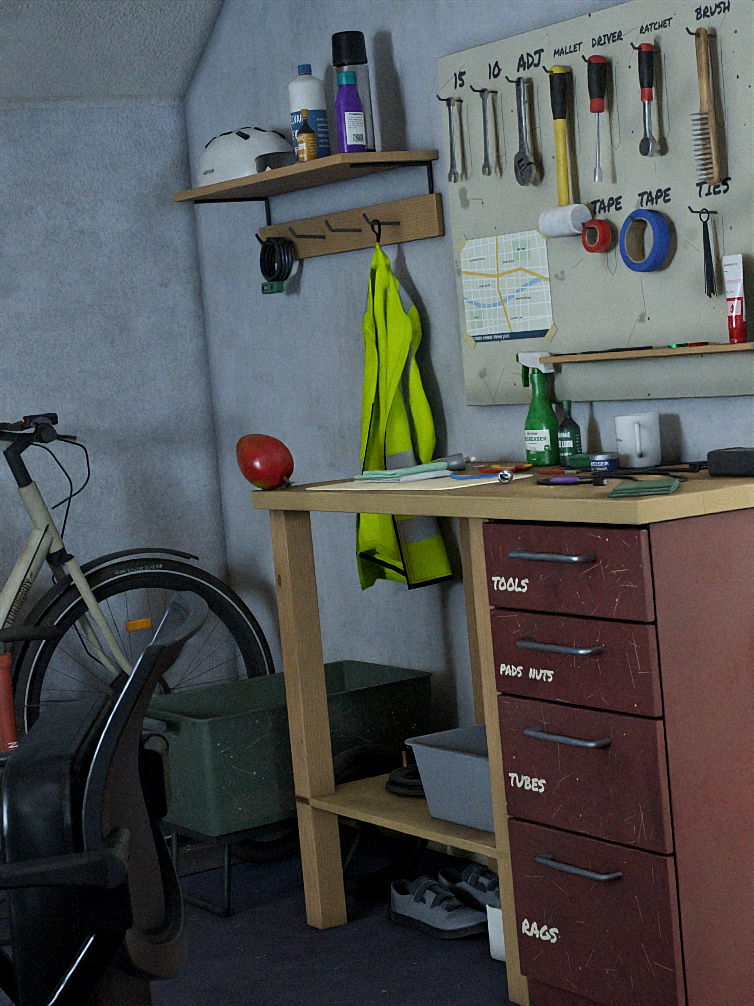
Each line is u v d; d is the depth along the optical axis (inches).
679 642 124.37
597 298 155.46
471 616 171.80
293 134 182.59
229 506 211.97
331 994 146.67
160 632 91.97
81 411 204.97
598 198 154.00
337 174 179.25
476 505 136.05
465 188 168.23
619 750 126.90
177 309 210.30
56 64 198.81
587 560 126.35
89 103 204.79
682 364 148.15
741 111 140.07
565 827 132.59
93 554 205.90
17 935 76.39
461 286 170.30
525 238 162.08
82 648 205.45
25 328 201.73
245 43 198.30
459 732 154.24
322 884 162.92
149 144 208.35
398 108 177.41
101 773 75.77
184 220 210.54
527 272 162.37
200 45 204.70
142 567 192.28
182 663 211.27
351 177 183.77
